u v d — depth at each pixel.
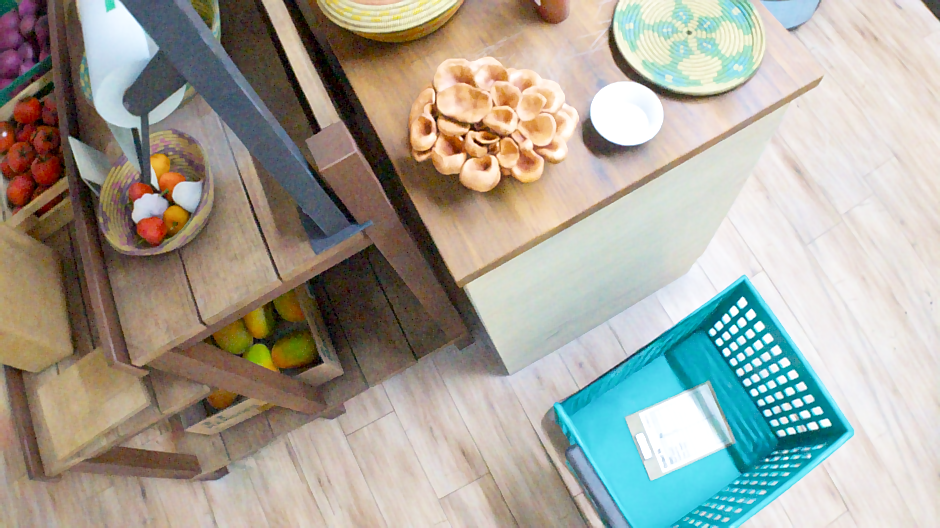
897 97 1.592
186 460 1.314
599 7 0.815
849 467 1.294
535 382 1.467
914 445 1.282
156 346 0.752
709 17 0.783
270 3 0.724
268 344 1.435
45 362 0.964
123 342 0.763
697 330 1.397
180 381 0.944
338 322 1.439
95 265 0.782
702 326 1.394
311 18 1.939
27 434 0.926
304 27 1.379
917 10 1.684
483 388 1.478
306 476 1.456
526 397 1.458
